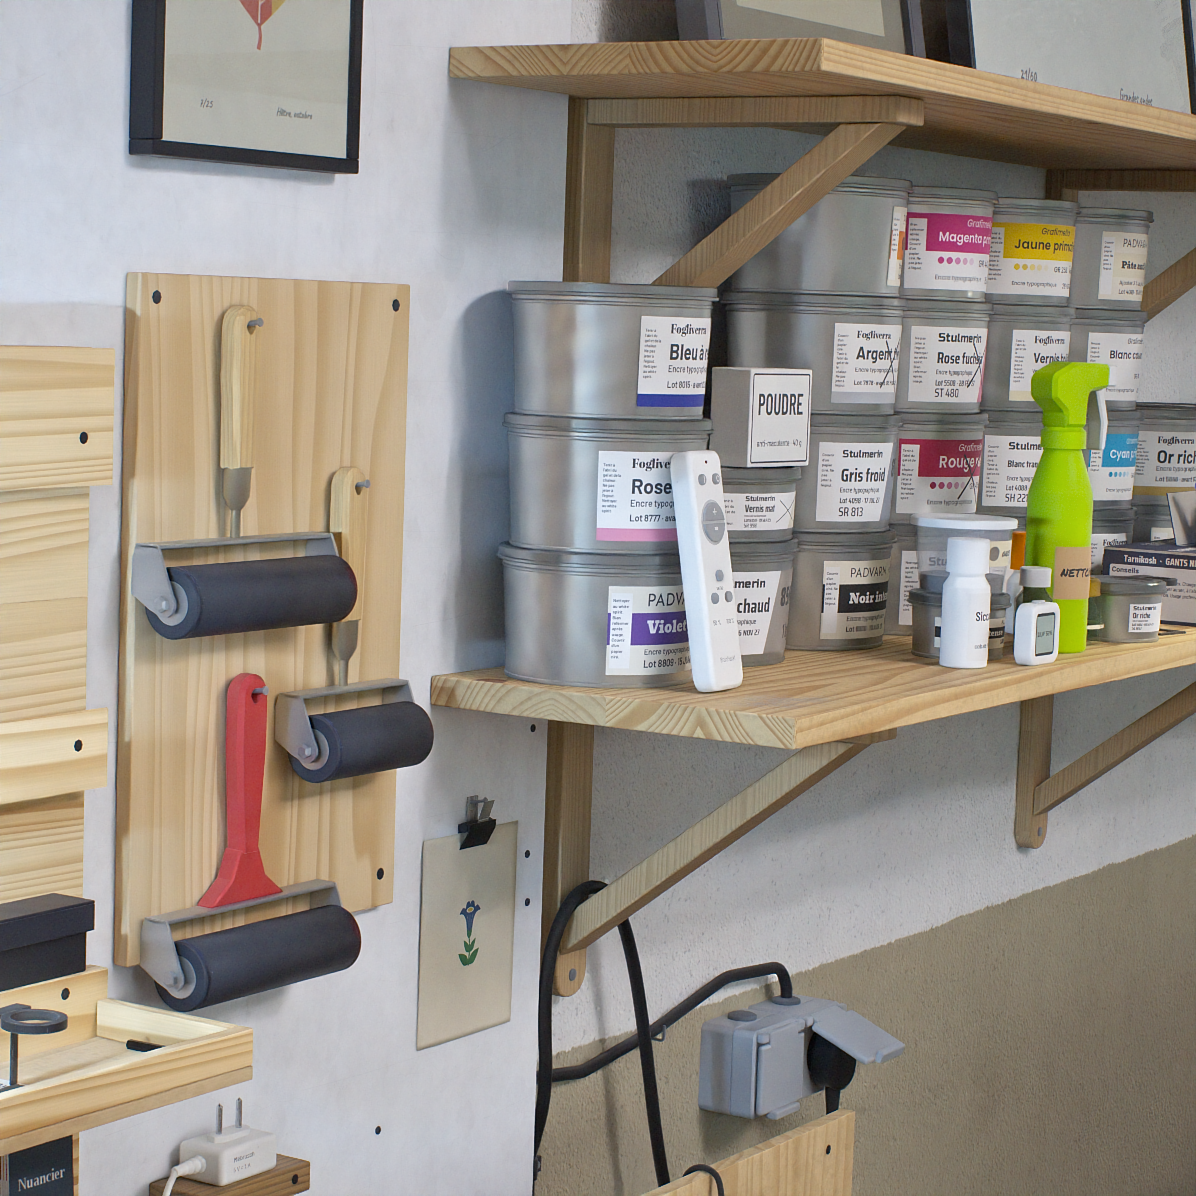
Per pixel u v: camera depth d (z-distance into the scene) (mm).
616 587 1932
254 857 1793
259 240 1792
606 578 1931
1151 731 2757
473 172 1972
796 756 2025
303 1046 1894
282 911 1845
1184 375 3111
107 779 1716
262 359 1785
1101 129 2213
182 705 1749
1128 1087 3144
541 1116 2139
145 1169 1773
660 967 2302
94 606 1695
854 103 1967
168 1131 1788
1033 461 2466
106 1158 1742
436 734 1989
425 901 1991
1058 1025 2971
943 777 2699
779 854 2449
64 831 1657
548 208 2050
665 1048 2318
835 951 2548
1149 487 2711
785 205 2004
